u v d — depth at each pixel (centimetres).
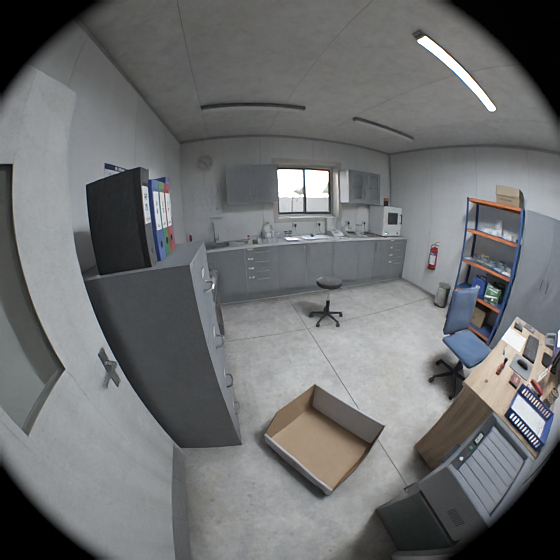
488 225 165.1
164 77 87.8
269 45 72.0
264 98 157.6
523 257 96.9
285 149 301.3
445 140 177.5
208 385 84.1
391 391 143.0
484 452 24.0
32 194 22.4
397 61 65.0
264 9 36.4
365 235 339.3
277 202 332.3
